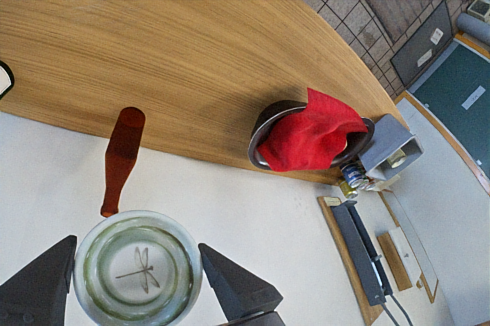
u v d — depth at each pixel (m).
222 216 0.466
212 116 0.433
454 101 1.243
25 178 0.243
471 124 1.088
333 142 0.536
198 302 0.297
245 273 0.129
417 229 1.360
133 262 0.117
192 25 0.274
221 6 0.259
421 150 0.558
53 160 0.302
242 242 0.444
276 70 0.372
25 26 0.175
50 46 0.220
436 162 1.350
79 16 0.207
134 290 0.109
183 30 0.277
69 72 0.268
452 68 1.259
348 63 0.382
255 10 0.273
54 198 0.264
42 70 0.243
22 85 0.243
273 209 0.580
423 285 0.809
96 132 0.387
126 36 0.258
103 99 0.332
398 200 1.605
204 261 0.139
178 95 0.372
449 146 1.259
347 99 0.470
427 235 1.260
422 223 1.336
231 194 0.531
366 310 0.446
